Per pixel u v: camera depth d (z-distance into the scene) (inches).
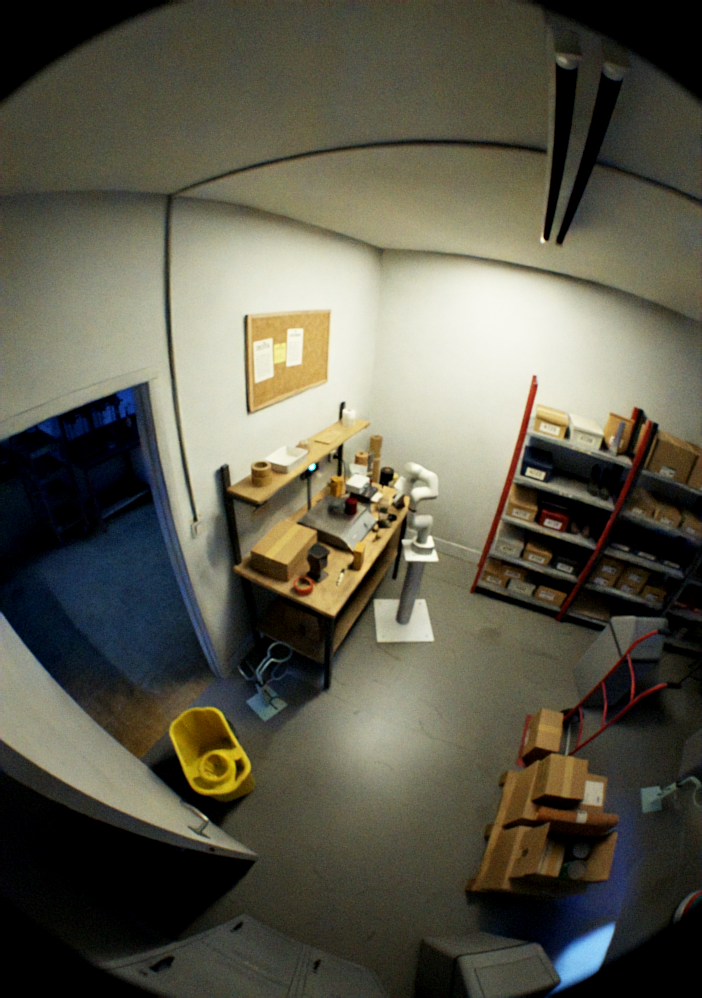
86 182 21.80
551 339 88.47
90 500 139.19
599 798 46.17
